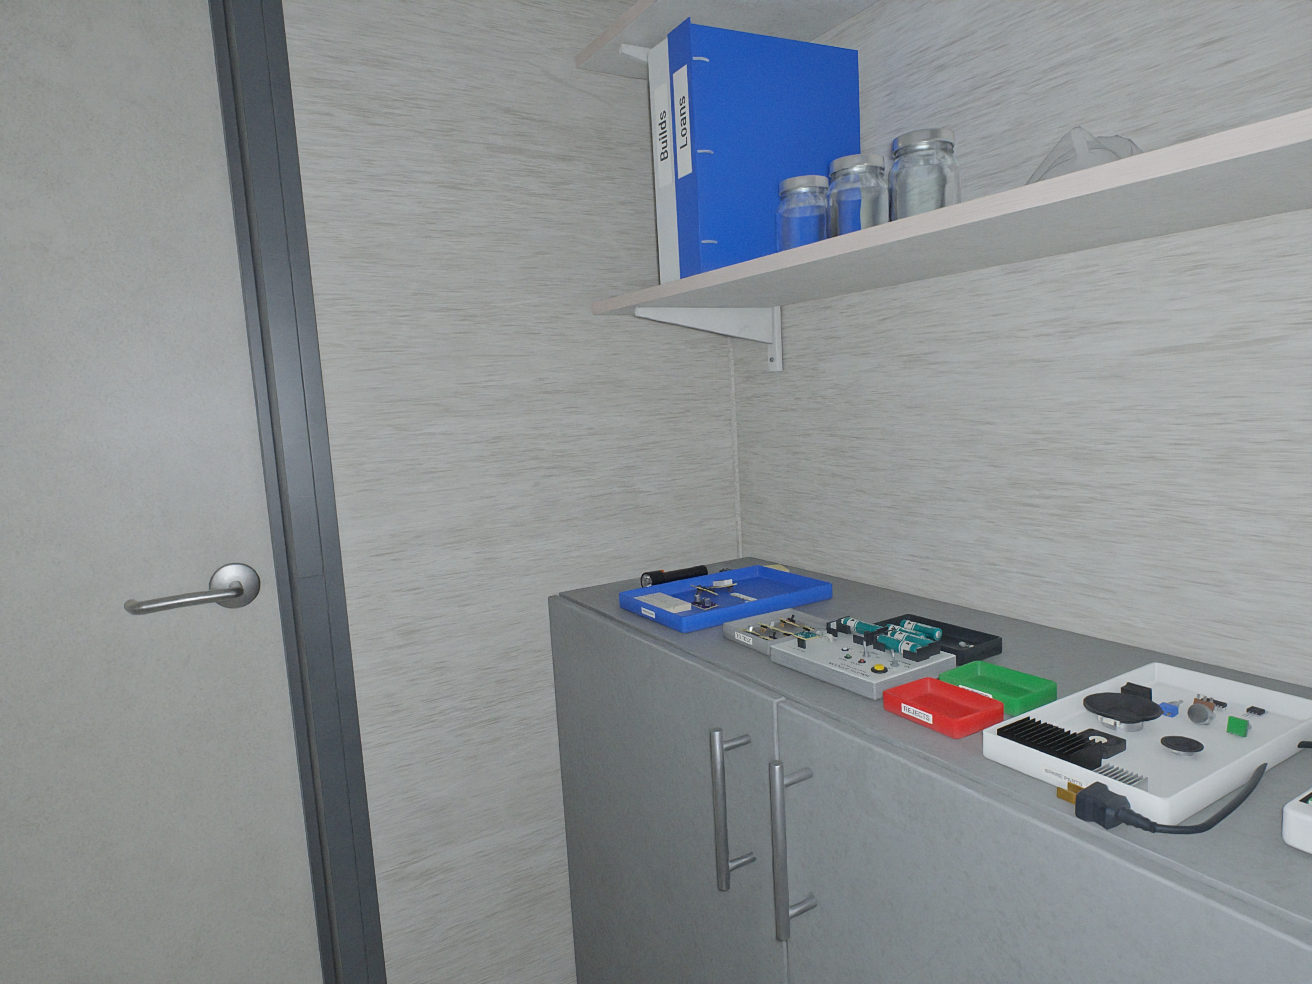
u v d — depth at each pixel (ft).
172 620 3.701
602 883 3.923
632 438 4.417
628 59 3.913
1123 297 2.779
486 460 4.004
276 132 3.389
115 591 3.580
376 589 3.779
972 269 3.188
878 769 2.216
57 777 3.523
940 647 2.824
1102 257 2.825
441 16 3.732
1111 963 1.691
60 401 3.428
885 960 2.278
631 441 4.415
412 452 3.816
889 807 2.196
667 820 3.285
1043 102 2.943
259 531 3.858
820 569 4.257
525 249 4.024
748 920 2.856
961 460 3.423
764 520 4.616
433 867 4.024
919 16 3.354
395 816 3.906
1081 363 2.932
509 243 3.980
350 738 3.731
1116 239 2.636
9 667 3.409
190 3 3.557
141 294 3.546
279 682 3.954
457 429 3.918
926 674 2.622
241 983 3.970
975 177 3.215
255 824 3.948
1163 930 1.589
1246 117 2.416
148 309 3.564
